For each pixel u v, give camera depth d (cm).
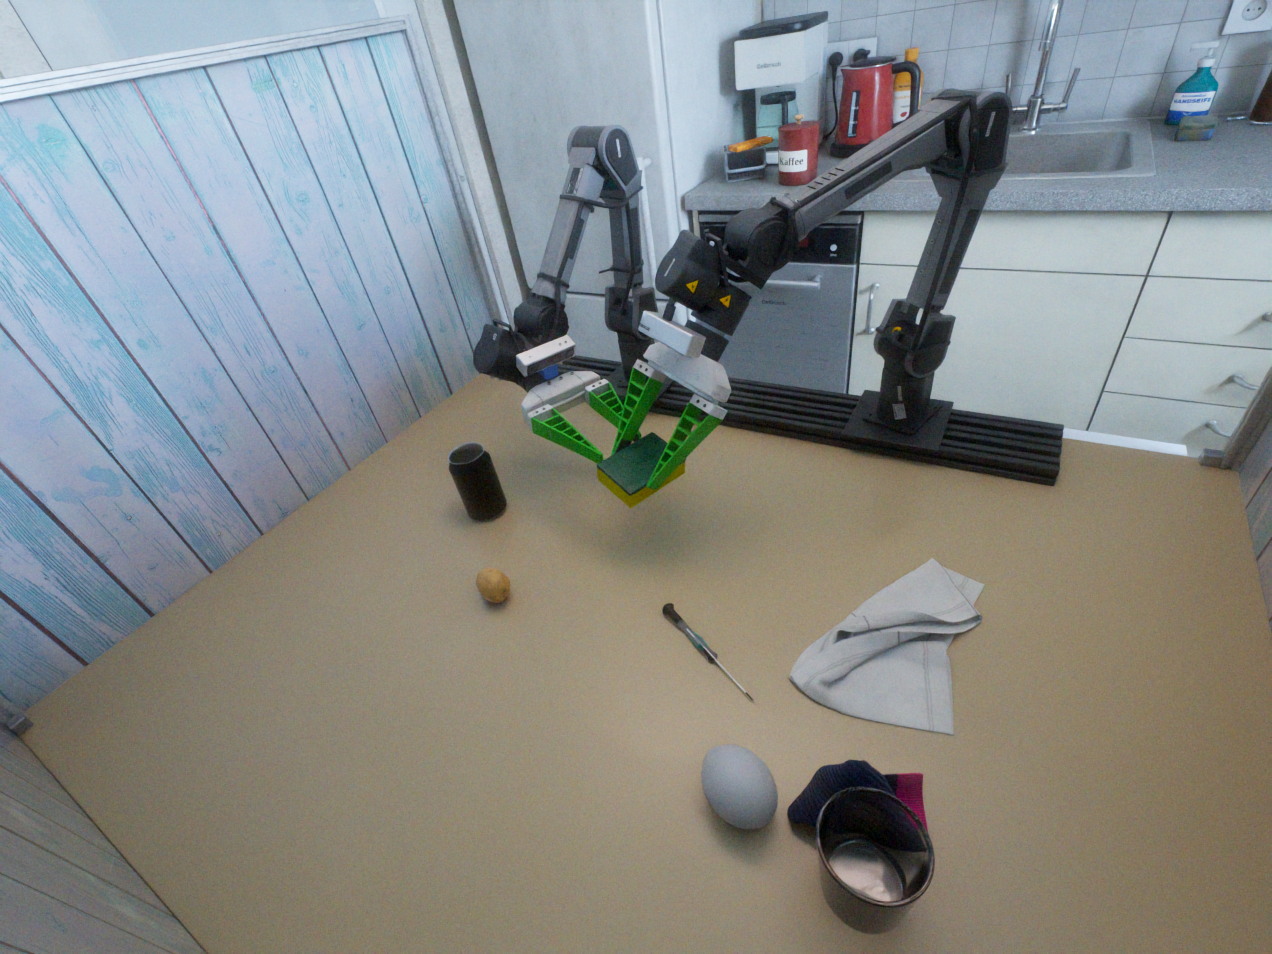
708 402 72.2
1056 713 60.0
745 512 89.4
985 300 148.8
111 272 78.8
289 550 99.3
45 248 73.0
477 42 165.9
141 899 55.0
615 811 59.3
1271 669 60.1
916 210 141.2
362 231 107.1
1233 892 47.3
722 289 71.0
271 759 69.7
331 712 73.4
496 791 62.7
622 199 94.3
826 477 92.7
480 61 168.9
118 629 88.4
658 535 88.5
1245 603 66.0
